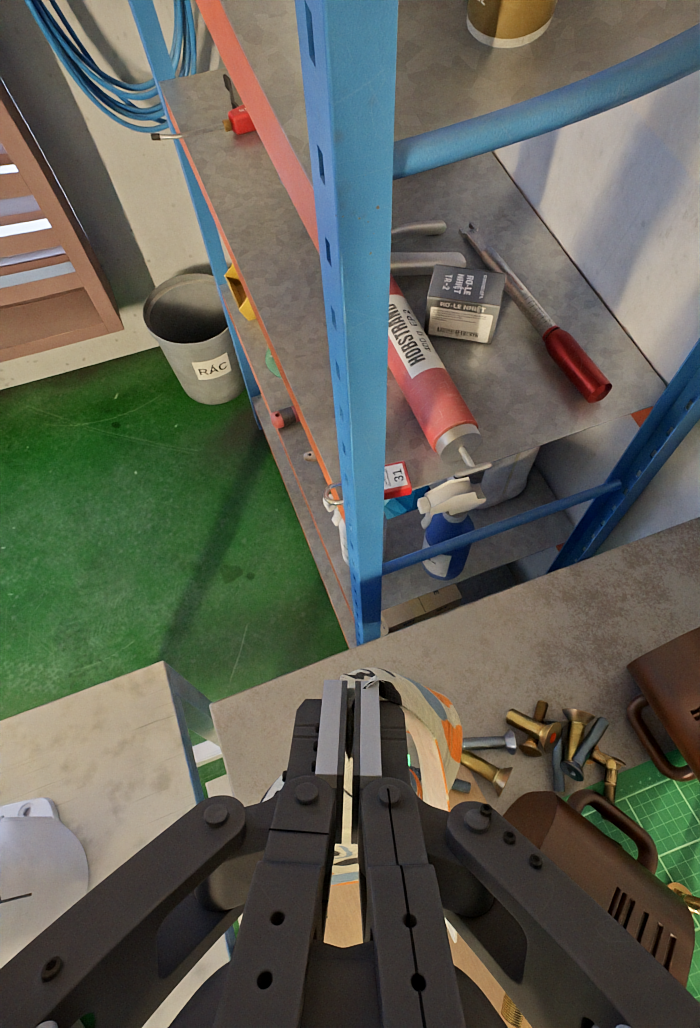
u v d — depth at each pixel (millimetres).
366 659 673
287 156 392
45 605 1609
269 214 907
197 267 1797
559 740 618
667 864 587
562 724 619
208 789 657
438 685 660
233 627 1575
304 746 159
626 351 788
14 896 600
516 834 132
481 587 1464
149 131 1356
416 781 316
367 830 132
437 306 759
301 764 154
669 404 760
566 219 849
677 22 400
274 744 637
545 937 116
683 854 590
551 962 116
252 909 111
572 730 620
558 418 746
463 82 391
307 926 109
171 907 120
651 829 598
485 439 735
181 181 1582
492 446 730
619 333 801
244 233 891
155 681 794
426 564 1040
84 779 746
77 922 114
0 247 1419
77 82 1260
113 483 1764
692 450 769
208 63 1412
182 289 1747
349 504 642
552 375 774
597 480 993
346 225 329
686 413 707
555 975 116
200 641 1561
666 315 735
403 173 333
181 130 986
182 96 1019
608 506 977
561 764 597
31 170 1301
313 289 843
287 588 1619
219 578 1634
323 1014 103
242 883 134
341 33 259
